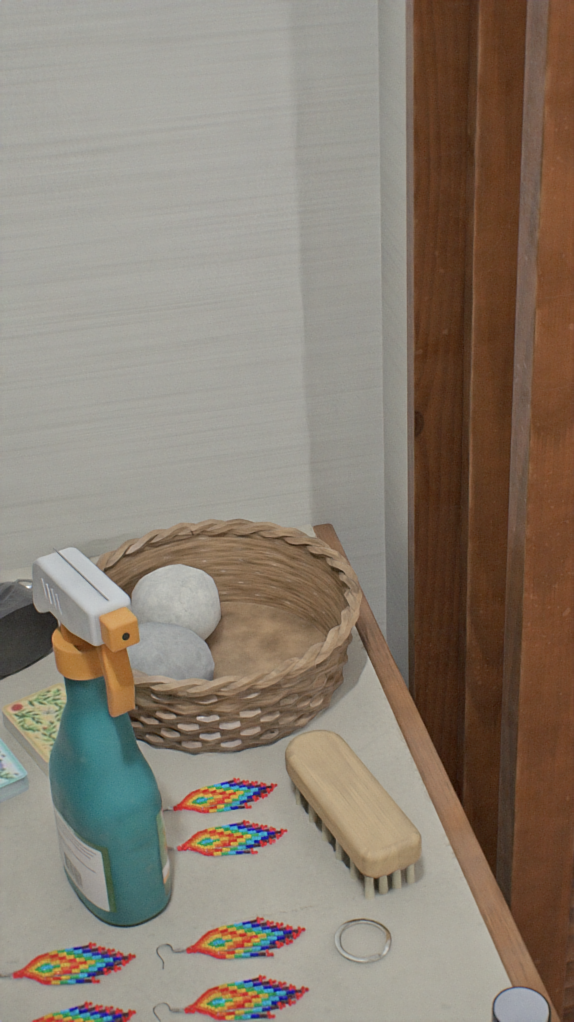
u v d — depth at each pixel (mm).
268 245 1116
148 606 1063
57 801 866
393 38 1018
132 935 870
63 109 1035
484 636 1171
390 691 1050
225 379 1163
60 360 1127
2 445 1151
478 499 1107
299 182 1097
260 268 1124
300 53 1050
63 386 1138
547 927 1195
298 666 971
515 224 1000
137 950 860
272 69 1052
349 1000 824
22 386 1131
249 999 825
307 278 1135
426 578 1183
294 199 1102
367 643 1100
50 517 1191
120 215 1081
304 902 886
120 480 1188
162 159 1067
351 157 1095
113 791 830
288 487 1224
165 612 1059
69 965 851
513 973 834
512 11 929
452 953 848
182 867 915
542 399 946
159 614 1060
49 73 1021
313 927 869
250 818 948
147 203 1081
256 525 1114
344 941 859
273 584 1129
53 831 946
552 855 1156
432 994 825
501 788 1136
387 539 1260
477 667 1186
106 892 860
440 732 1266
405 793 962
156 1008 825
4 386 1128
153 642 1006
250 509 1226
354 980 835
